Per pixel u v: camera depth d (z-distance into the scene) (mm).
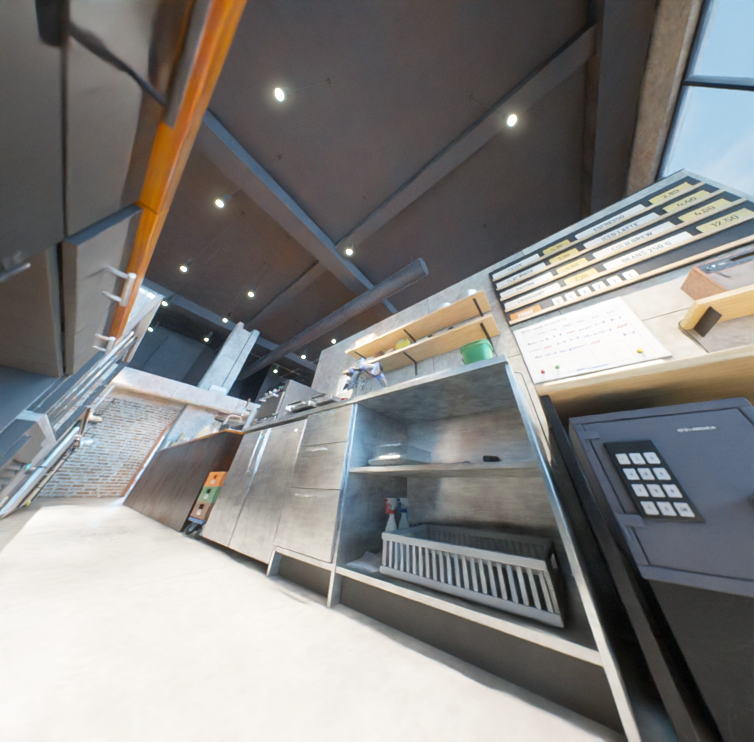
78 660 540
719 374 599
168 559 1259
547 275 1582
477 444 1303
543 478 623
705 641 434
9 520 2226
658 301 1134
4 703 432
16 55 165
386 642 638
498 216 4007
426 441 1516
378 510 1165
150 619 709
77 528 1967
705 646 432
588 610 473
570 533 635
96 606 772
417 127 3050
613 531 696
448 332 1609
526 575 802
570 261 1531
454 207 3900
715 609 443
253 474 1641
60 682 481
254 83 2755
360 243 4326
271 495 1368
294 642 626
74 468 5062
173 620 708
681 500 513
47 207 270
